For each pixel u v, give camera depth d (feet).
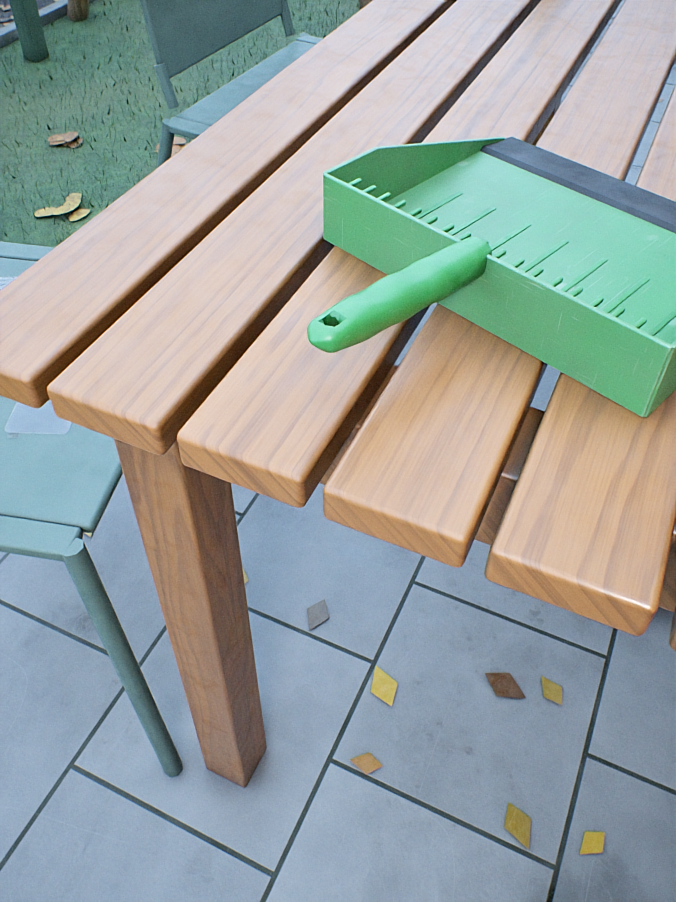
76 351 1.534
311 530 4.211
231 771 3.196
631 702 3.542
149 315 1.567
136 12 9.779
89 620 3.830
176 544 2.102
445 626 3.809
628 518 1.214
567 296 1.351
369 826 3.177
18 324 1.547
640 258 1.685
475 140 1.987
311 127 2.182
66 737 3.429
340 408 1.383
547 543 1.181
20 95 8.066
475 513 1.222
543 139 2.101
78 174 6.916
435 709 3.519
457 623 3.821
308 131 2.172
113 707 3.524
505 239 1.734
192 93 8.104
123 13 9.754
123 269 1.678
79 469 2.679
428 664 3.670
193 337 1.519
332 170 1.660
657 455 1.305
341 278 1.656
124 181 6.831
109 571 4.028
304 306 1.588
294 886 3.026
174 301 1.600
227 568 2.312
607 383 1.383
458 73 2.408
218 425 1.353
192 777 3.311
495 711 3.512
